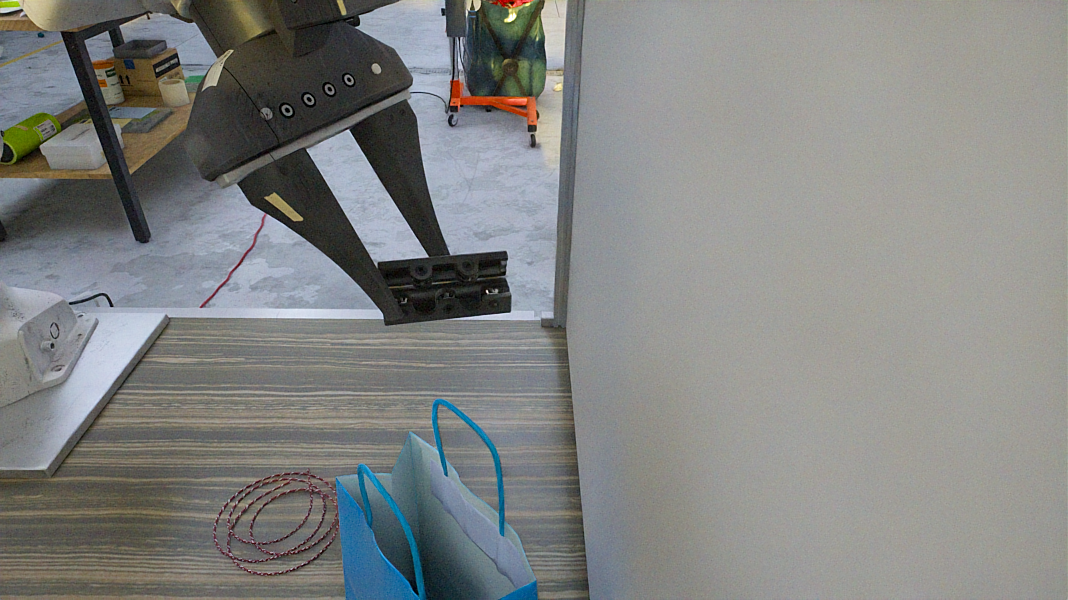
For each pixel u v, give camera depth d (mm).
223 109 308
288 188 327
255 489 773
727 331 230
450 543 567
